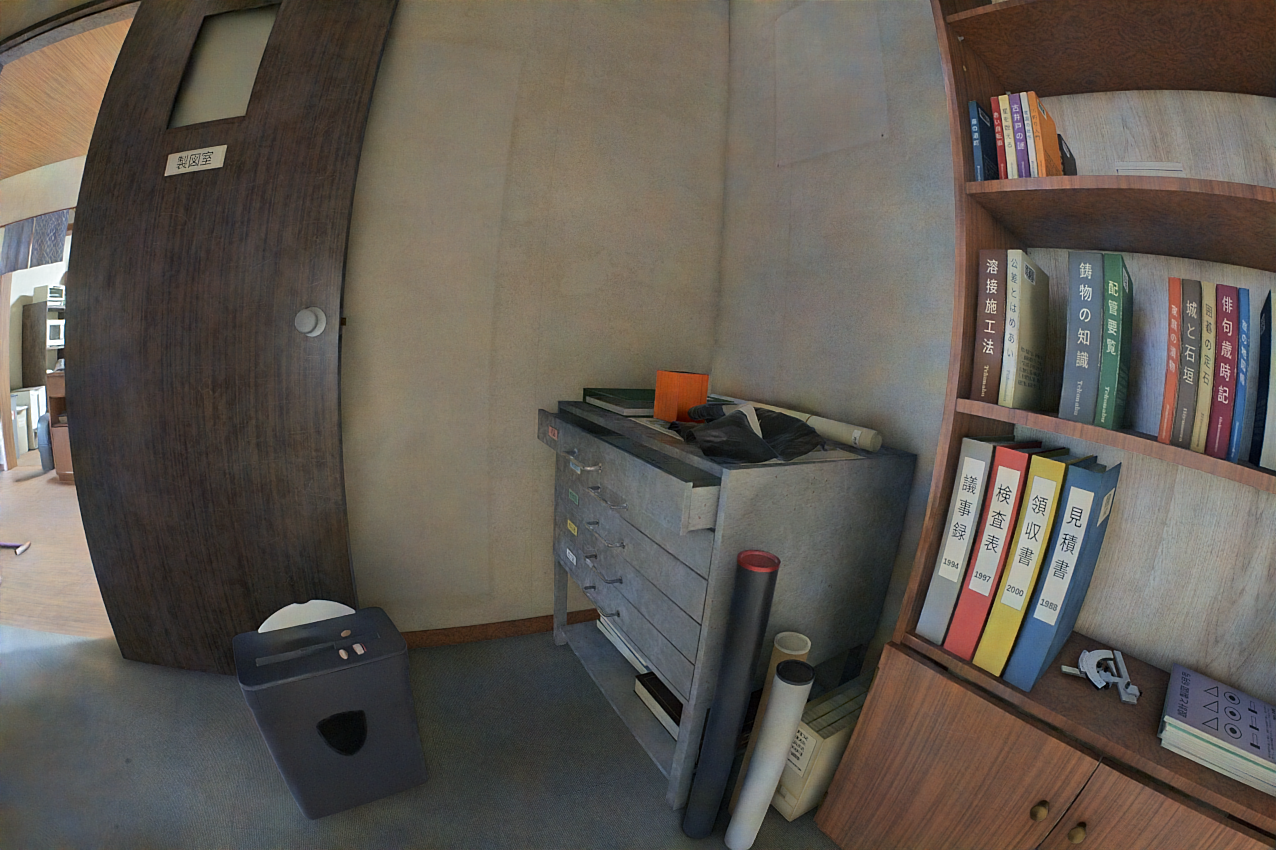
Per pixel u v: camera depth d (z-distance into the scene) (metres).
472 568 1.398
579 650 1.342
